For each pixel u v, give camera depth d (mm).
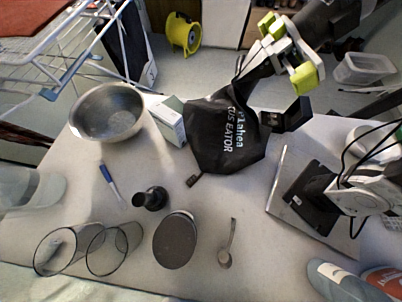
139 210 343
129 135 361
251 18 1634
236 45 1907
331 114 1514
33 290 243
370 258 304
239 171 387
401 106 1464
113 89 411
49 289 250
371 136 404
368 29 1843
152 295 275
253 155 365
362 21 1778
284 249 311
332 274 248
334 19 134
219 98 456
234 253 307
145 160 399
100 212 341
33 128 864
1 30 419
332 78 1779
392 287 246
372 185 205
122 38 812
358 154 371
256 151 370
